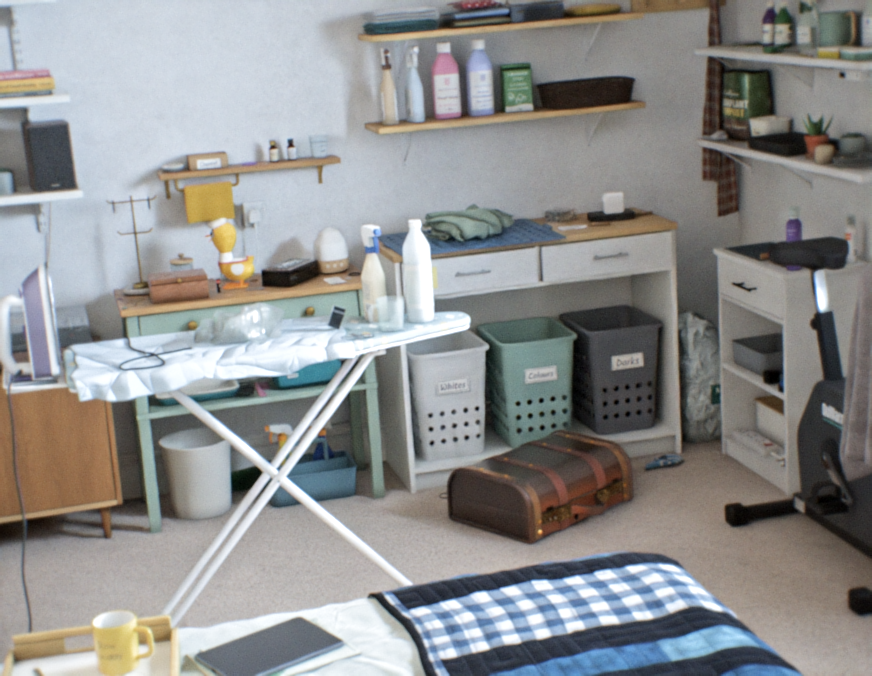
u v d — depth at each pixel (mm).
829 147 5014
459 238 5456
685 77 5926
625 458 5295
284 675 2928
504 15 5586
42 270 3997
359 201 5707
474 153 5779
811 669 4060
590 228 5581
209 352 4095
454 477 5213
